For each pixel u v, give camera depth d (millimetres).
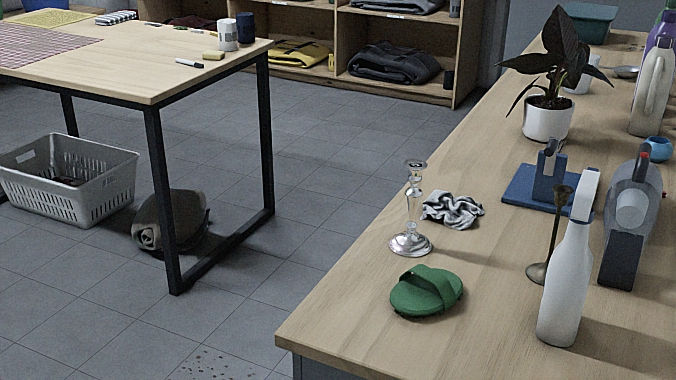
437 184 1518
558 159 1359
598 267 1225
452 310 1111
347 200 3304
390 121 4238
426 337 1050
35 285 2663
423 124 4196
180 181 3480
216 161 3699
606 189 1500
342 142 3940
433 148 3868
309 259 2837
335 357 1017
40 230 3038
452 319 1090
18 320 2469
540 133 1710
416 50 4779
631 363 999
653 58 1678
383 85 4585
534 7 3233
